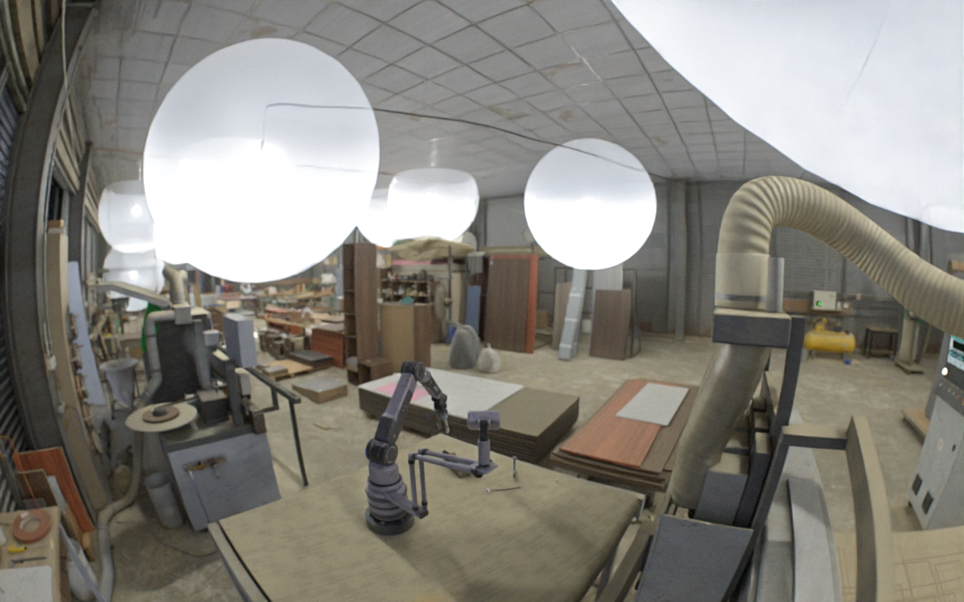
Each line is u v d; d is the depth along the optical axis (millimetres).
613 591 1025
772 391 803
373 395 4378
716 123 4827
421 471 1171
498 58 3662
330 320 7572
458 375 5118
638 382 4215
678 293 9014
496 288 8689
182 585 1337
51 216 5021
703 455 680
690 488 687
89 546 1101
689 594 607
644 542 1277
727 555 565
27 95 862
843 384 4565
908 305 454
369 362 5684
